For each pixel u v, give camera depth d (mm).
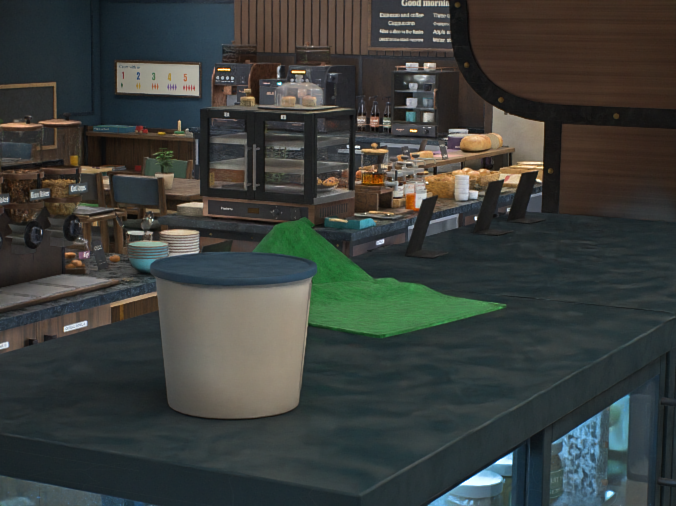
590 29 3394
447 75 11924
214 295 1569
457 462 1541
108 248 9588
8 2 12754
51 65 13299
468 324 2111
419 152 8405
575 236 2971
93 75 13809
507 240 2907
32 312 4852
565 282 2454
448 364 1867
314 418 1610
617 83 3381
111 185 9414
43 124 5190
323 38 12780
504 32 3489
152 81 13636
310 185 6786
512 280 2467
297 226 2321
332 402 1677
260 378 1596
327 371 1822
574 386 1830
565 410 1809
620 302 2288
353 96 12597
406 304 2228
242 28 13131
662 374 2177
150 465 1460
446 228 7821
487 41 3511
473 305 2227
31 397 1684
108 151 13963
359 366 1850
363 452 1487
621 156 3397
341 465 1443
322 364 1859
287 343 1608
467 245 2837
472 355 1918
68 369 1817
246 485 1411
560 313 2197
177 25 13451
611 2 3365
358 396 1705
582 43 3407
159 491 1459
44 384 1743
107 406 1649
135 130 13571
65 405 1651
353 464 1447
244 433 1549
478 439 1584
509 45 3487
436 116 11837
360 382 1770
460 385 1762
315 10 12782
